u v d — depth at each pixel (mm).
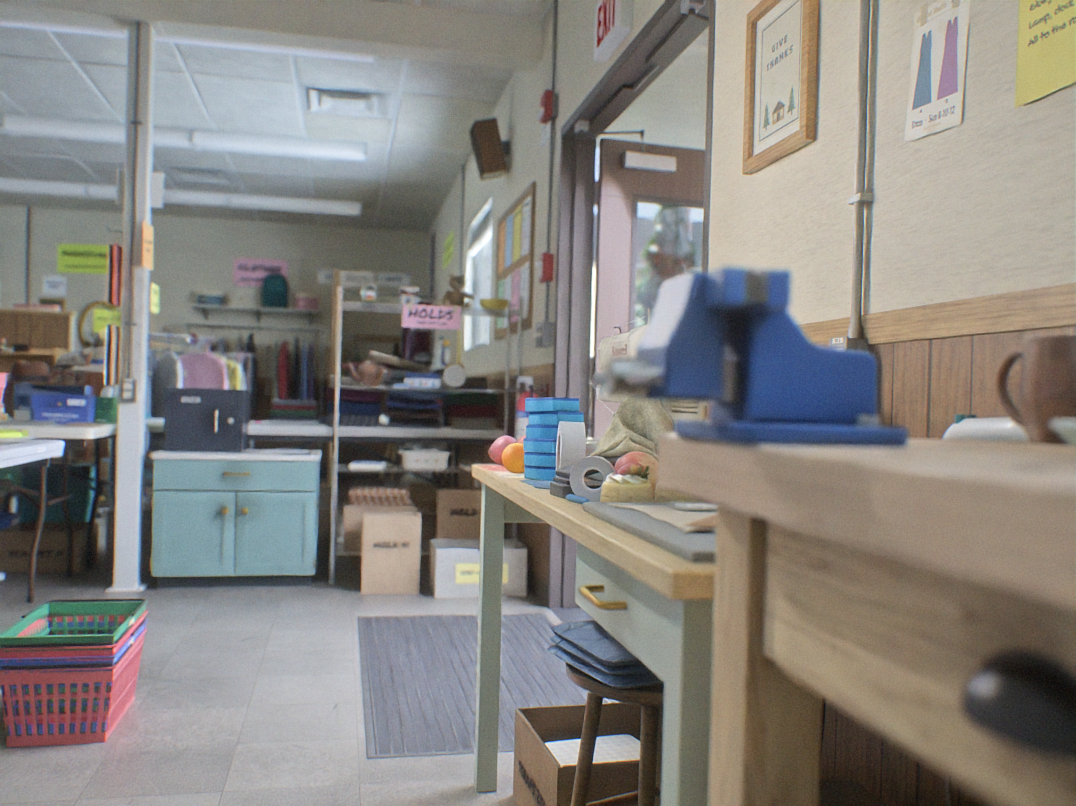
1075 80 1214
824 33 1873
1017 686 457
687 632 924
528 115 4951
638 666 1506
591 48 3688
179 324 10162
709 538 1034
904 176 1590
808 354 719
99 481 4899
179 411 4449
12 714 2398
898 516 493
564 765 1859
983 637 510
